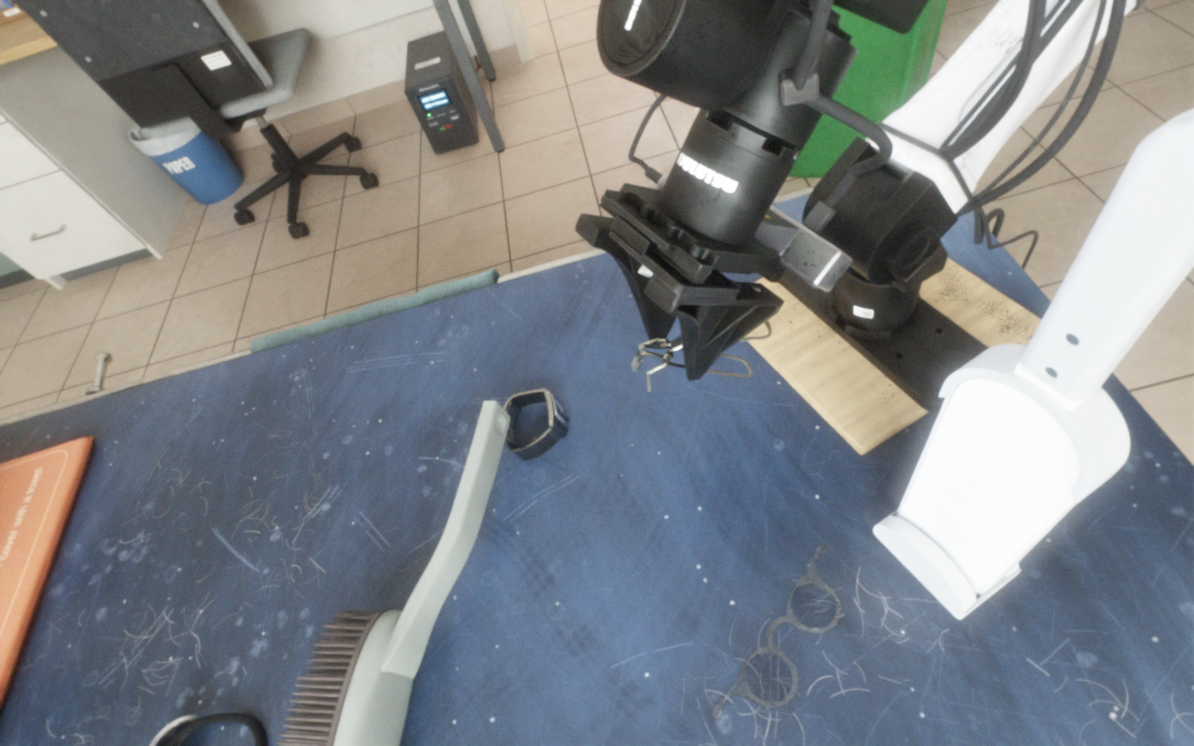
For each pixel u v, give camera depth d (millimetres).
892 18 259
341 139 2337
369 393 599
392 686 395
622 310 592
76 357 2021
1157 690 341
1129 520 393
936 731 351
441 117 2148
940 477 338
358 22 2254
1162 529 386
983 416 279
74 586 540
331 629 466
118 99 1703
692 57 240
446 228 1998
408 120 2471
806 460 463
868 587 403
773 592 414
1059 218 1495
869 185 399
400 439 558
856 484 445
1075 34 354
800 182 1766
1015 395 254
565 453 512
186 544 540
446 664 432
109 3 1505
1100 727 337
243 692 452
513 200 2009
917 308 487
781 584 416
